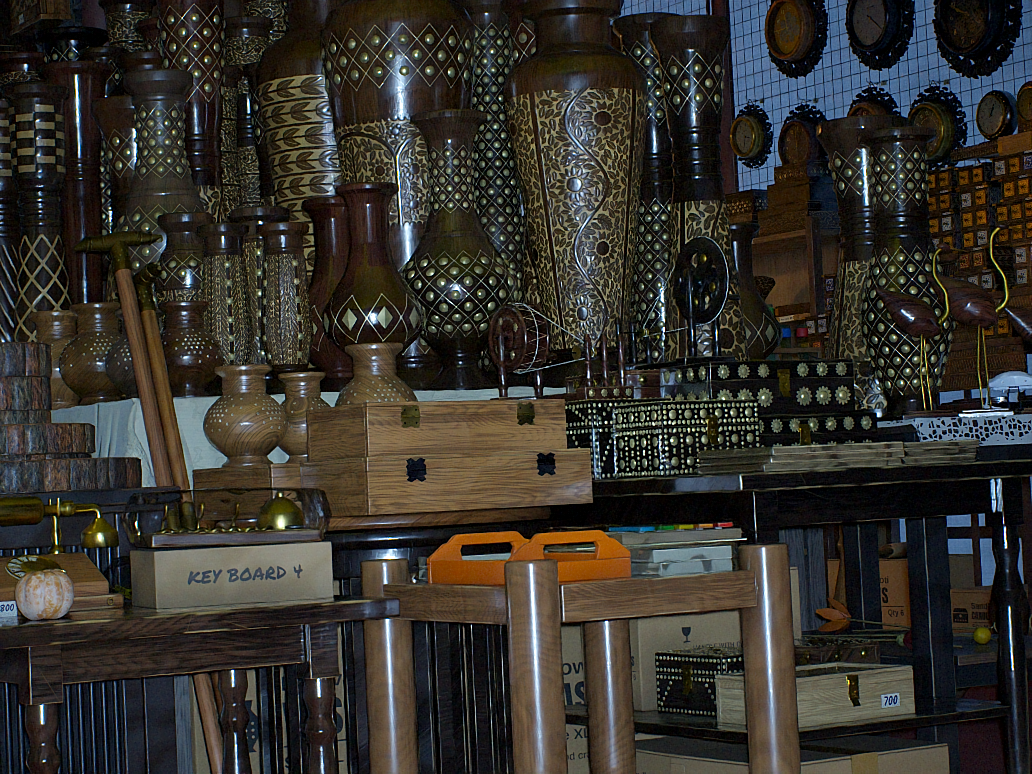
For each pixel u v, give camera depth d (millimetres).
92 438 3312
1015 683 3420
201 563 2916
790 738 2943
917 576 3844
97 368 3771
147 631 2741
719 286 3781
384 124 4097
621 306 4043
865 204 4385
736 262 4714
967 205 7407
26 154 4018
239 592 2931
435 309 3887
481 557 3063
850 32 8132
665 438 3310
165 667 2824
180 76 4058
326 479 3221
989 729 4910
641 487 3282
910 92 8019
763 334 4669
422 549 3195
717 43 4394
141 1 5040
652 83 4598
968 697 5597
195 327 3614
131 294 3575
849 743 3483
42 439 3221
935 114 7769
